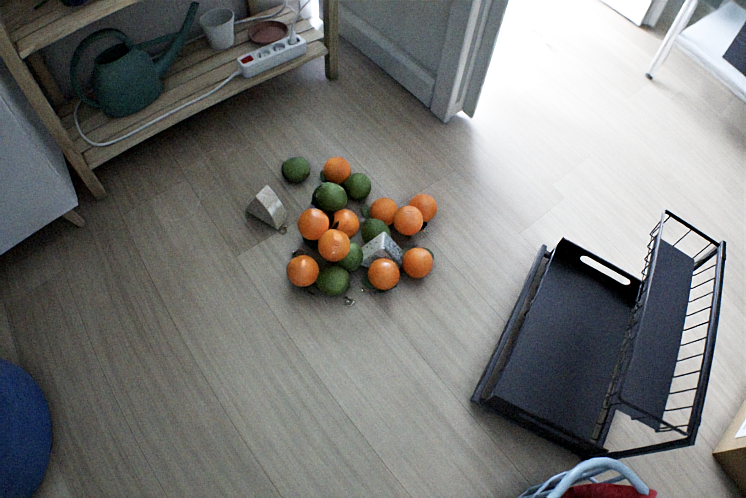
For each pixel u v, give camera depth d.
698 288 0.997
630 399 0.592
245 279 0.948
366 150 1.148
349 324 0.911
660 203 1.129
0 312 0.854
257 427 0.794
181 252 0.970
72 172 1.070
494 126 1.224
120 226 0.994
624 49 1.519
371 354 0.882
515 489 0.755
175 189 1.056
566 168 1.164
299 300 0.931
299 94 1.245
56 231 0.975
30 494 0.645
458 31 0.958
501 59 1.393
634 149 1.229
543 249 0.986
